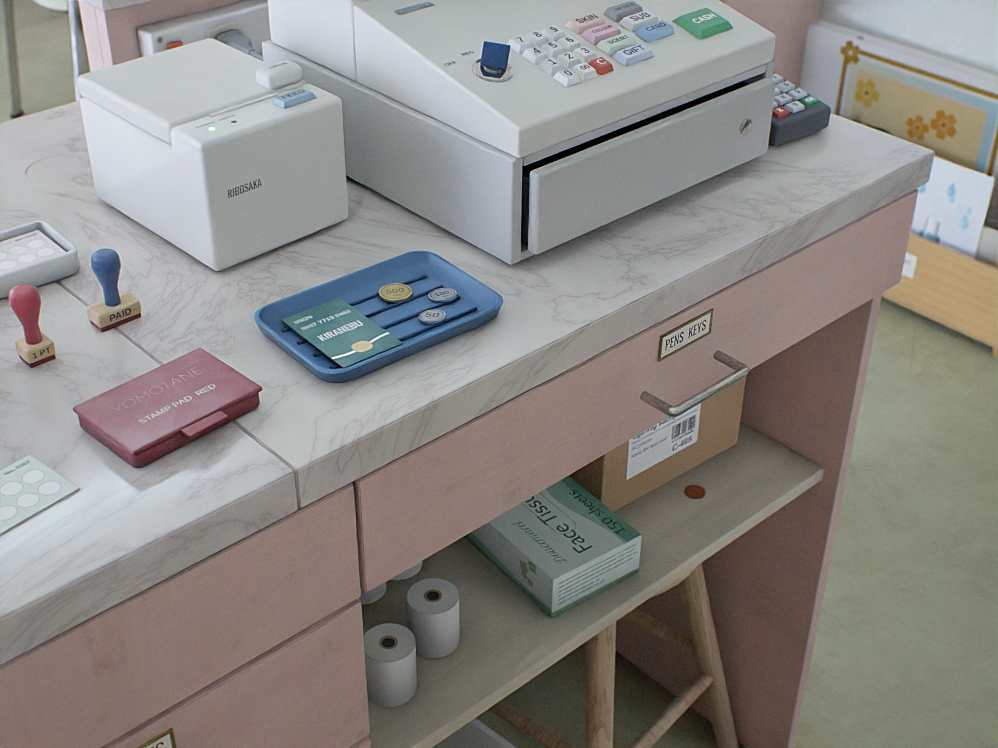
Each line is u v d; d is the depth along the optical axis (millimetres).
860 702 1946
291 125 1091
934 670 1999
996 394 2595
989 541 2240
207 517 858
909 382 2626
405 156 1166
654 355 1139
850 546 2226
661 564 1418
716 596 1796
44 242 1115
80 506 862
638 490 1499
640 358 1126
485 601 1369
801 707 1776
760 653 1772
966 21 2660
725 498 1509
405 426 952
